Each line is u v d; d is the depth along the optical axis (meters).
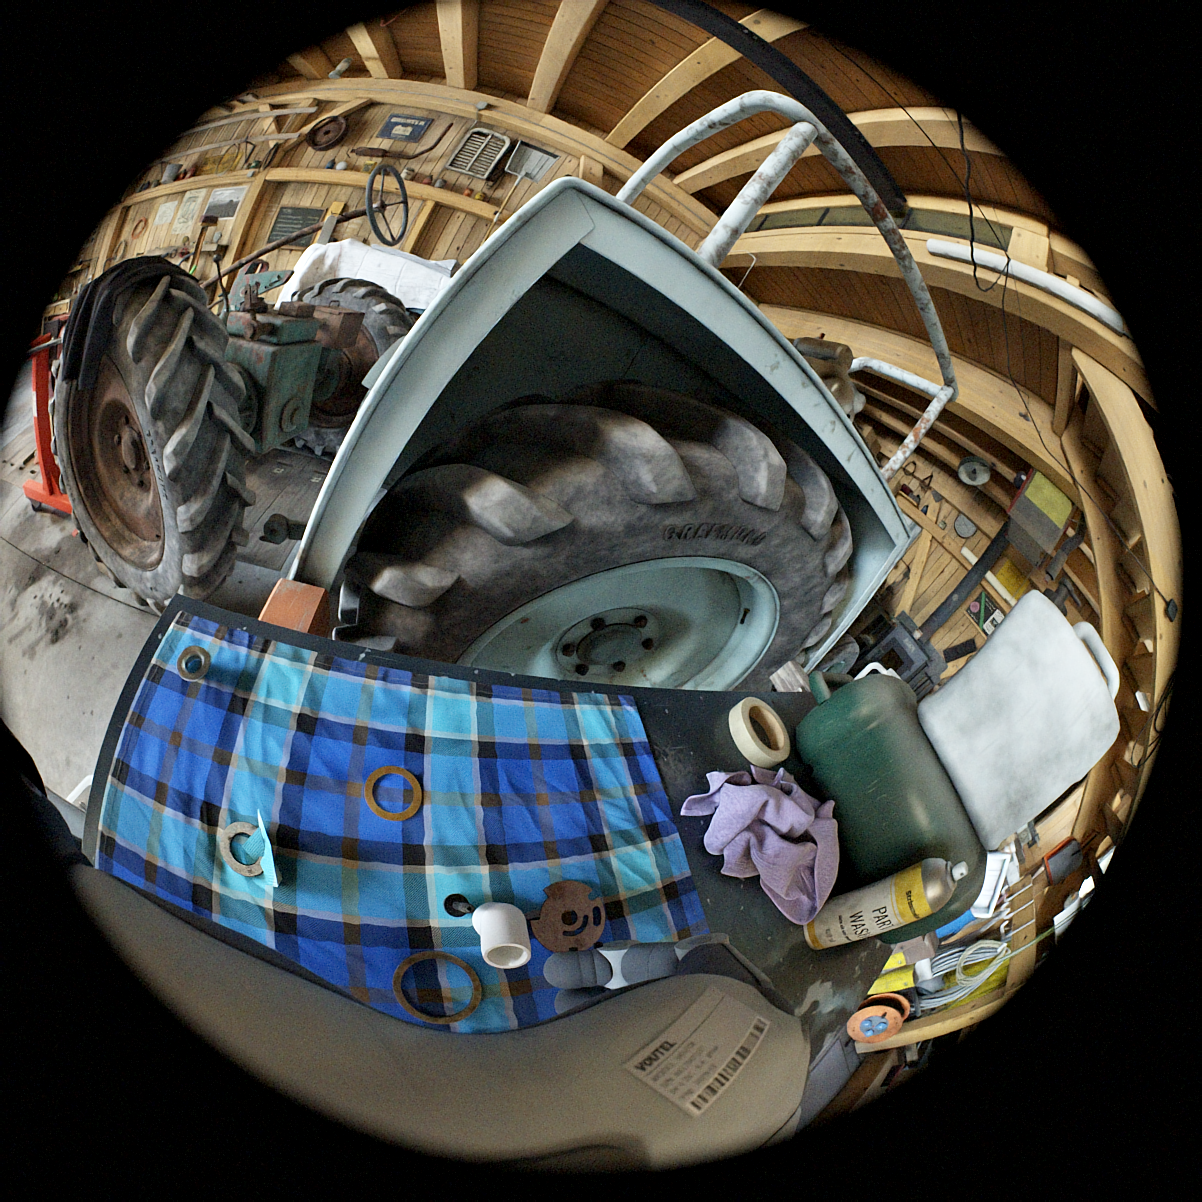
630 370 0.643
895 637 2.645
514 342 0.557
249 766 0.141
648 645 0.823
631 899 0.199
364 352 1.432
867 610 3.149
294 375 0.899
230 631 0.192
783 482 0.370
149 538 0.513
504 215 2.082
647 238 0.177
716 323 0.233
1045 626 0.161
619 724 0.341
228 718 0.151
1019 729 0.165
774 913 0.215
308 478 1.503
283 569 1.069
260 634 0.210
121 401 0.259
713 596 0.694
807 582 0.570
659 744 0.345
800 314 2.665
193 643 0.162
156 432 0.297
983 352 0.971
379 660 0.264
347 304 1.148
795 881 0.250
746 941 0.184
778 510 0.421
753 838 0.250
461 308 0.191
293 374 0.889
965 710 0.246
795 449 0.422
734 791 0.277
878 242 0.932
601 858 0.221
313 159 0.935
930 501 2.839
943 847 0.171
